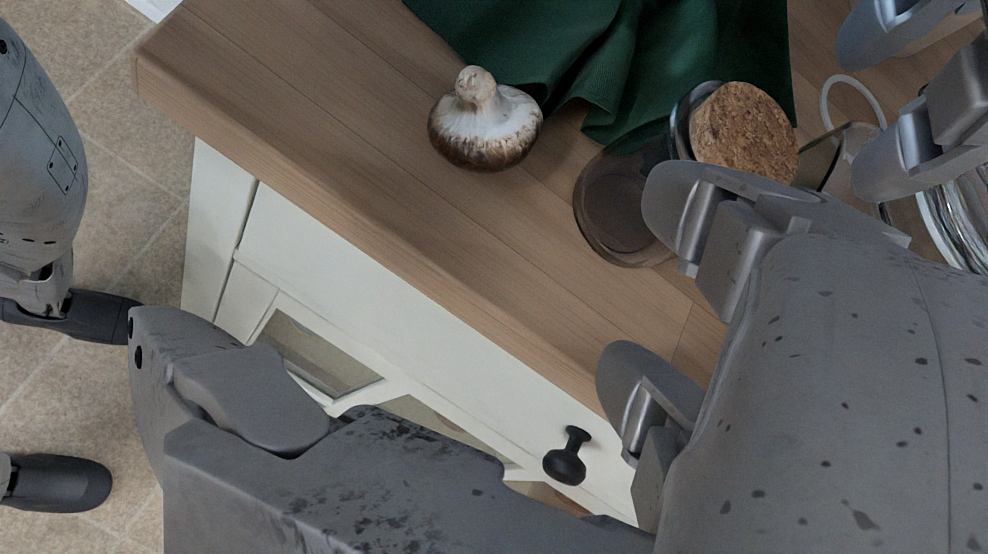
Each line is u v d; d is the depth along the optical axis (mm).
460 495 74
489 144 252
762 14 372
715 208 155
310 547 67
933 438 55
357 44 276
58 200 475
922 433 56
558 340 281
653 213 173
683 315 315
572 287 292
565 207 302
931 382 60
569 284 291
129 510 924
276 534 68
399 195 267
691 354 311
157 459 95
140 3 1102
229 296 521
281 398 86
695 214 157
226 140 255
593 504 532
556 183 303
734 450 61
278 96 255
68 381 933
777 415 61
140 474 941
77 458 904
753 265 119
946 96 192
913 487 52
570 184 306
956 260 268
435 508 72
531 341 279
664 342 306
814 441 57
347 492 72
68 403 926
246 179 326
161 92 248
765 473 57
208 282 515
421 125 280
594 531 72
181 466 72
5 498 830
